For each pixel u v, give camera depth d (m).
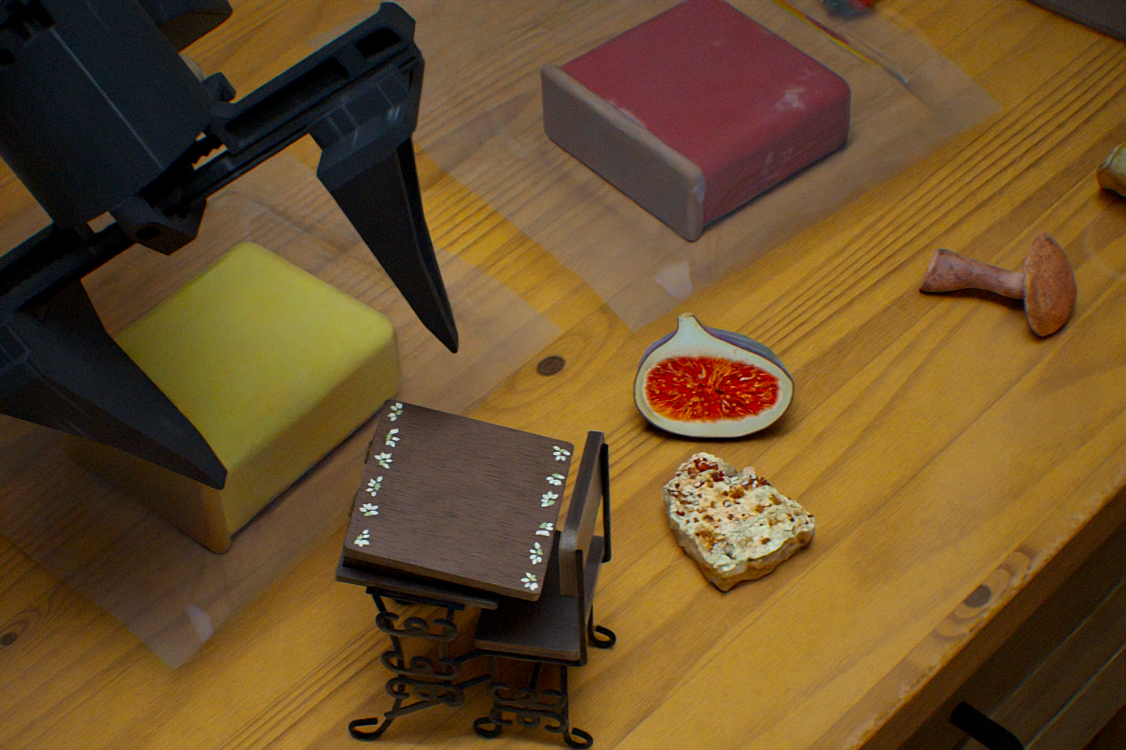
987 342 0.853
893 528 0.794
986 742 0.874
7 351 0.654
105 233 0.647
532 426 0.836
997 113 0.942
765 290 0.877
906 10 0.993
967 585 0.775
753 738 0.738
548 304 0.878
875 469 0.813
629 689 0.754
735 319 0.868
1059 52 0.969
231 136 0.642
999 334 0.855
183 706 0.759
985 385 0.838
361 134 0.623
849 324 0.863
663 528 0.800
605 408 0.840
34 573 0.802
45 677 0.770
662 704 0.749
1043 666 0.943
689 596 0.779
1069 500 0.798
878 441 0.822
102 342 0.690
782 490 0.809
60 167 0.621
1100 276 0.874
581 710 0.750
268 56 0.994
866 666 0.755
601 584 0.785
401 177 0.624
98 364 0.680
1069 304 0.846
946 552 0.785
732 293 0.877
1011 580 0.776
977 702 0.900
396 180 0.622
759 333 0.862
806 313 0.868
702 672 0.757
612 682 0.757
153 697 0.762
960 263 0.856
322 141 0.632
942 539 0.790
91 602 0.791
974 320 0.861
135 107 0.618
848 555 0.787
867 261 0.885
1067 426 0.822
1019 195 0.907
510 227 0.909
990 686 0.902
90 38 0.610
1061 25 0.982
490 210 0.917
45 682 0.769
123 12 0.619
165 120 0.624
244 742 0.748
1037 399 0.832
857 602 0.773
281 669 0.768
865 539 0.792
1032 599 0.791
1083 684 1.011
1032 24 0.983
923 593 0.774
